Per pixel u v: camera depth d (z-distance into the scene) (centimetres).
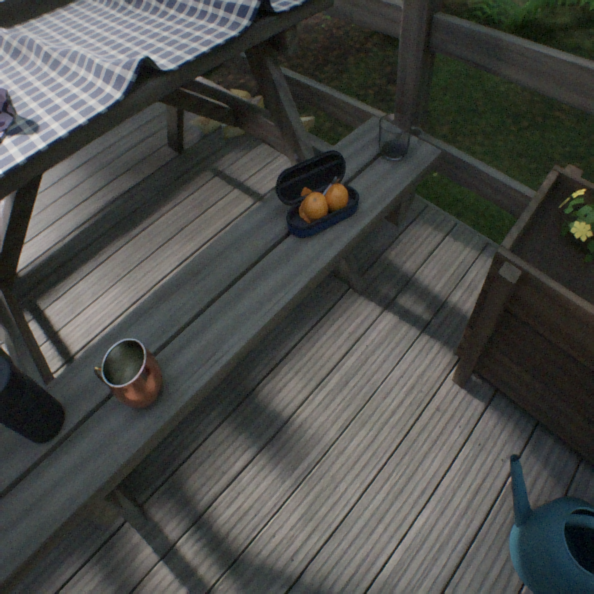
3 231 96.8
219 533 97.5
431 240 147.3
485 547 90.7
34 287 150.6
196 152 190.7
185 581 91.5
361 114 146.2
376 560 91.5
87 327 136.9
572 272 83.6
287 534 96.5
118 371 68.8
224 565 93.2
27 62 88.0
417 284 136.5
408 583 88.1
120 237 161.6
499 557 89.1
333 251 86.7
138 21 96.7
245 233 91.9
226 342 76.0
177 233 160.3
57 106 74.0
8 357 82.2
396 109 129.5
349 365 121.6
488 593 85.2
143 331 78.9
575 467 98.6
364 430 110.1
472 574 87.8
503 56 96.0
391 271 140.5
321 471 104.7
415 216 154.9
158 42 86.9
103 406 70.2
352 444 108.2
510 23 227.5
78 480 62.7
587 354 78.1
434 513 96.3
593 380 80.3
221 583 90.9
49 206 178.5
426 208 156.9
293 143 115.0
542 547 75.1
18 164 63.4
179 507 101.6
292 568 92.0
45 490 62.0
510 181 116.7
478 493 97.8
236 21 87.2
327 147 115.0
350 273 132.7
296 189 91.1
